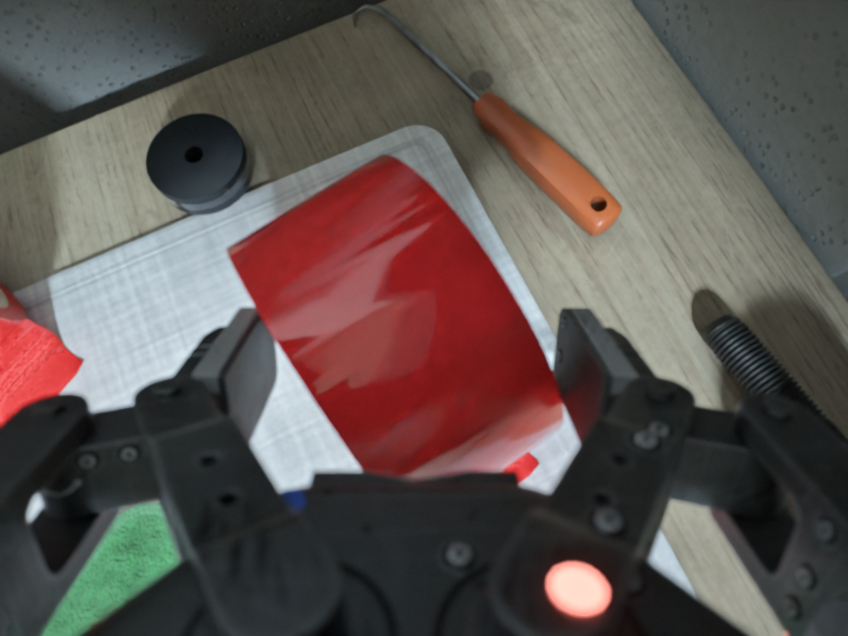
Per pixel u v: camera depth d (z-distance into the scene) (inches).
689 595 2.52
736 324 8.26
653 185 9.59
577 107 10.05
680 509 8.16
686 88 10.11
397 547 2.75
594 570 2.21
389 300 4.88
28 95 10.61
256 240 5.59
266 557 2.27
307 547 2.31
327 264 5.04
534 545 2.33
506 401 5.21
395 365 4.83
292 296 4.94
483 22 10.60
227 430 3.21
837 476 3.16
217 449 3.05
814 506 3.07
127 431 3.85
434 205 5.16
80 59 10.44
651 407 3.81
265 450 8.40
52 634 7.56
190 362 4.75
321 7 11.78
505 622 2.02
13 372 8.63
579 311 5.37
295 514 2.50
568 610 2.05
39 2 9.20
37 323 9.04
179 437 3.15
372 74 10.34
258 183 9.77
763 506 3.84
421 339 4.86
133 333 8.95
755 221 9.37
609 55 10.34
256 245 5.49
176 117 10.18
